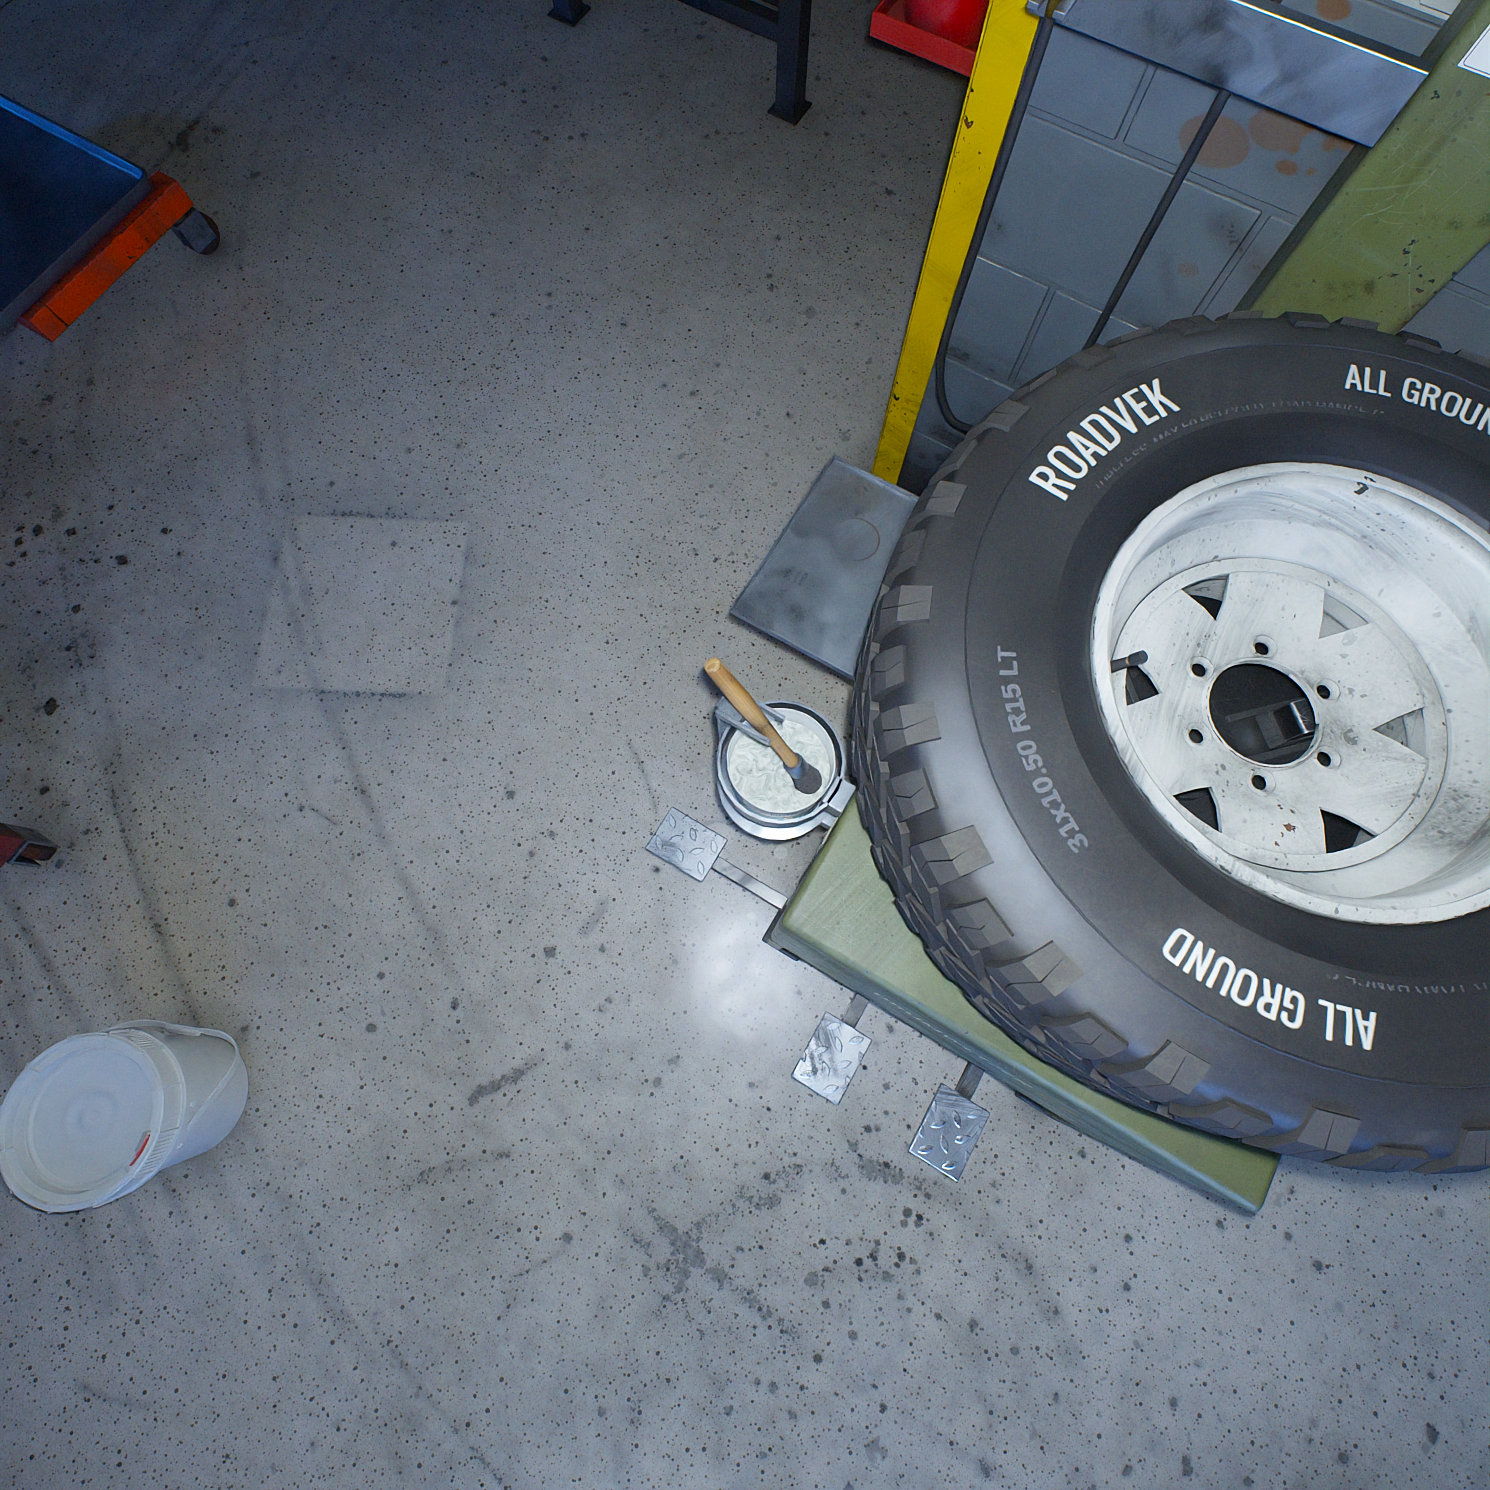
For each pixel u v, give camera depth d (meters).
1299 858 0.679
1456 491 0.681
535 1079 1.404
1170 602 0.748
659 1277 1.319
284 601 1.663
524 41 2.119
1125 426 0.682
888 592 0.676
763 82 2.078
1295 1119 0.542
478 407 1.797
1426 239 0.721
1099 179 0.987
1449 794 0.688
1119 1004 0.558
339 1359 1.287
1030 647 0.626
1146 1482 1.242
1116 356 0.712
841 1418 1.265
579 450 1.766
